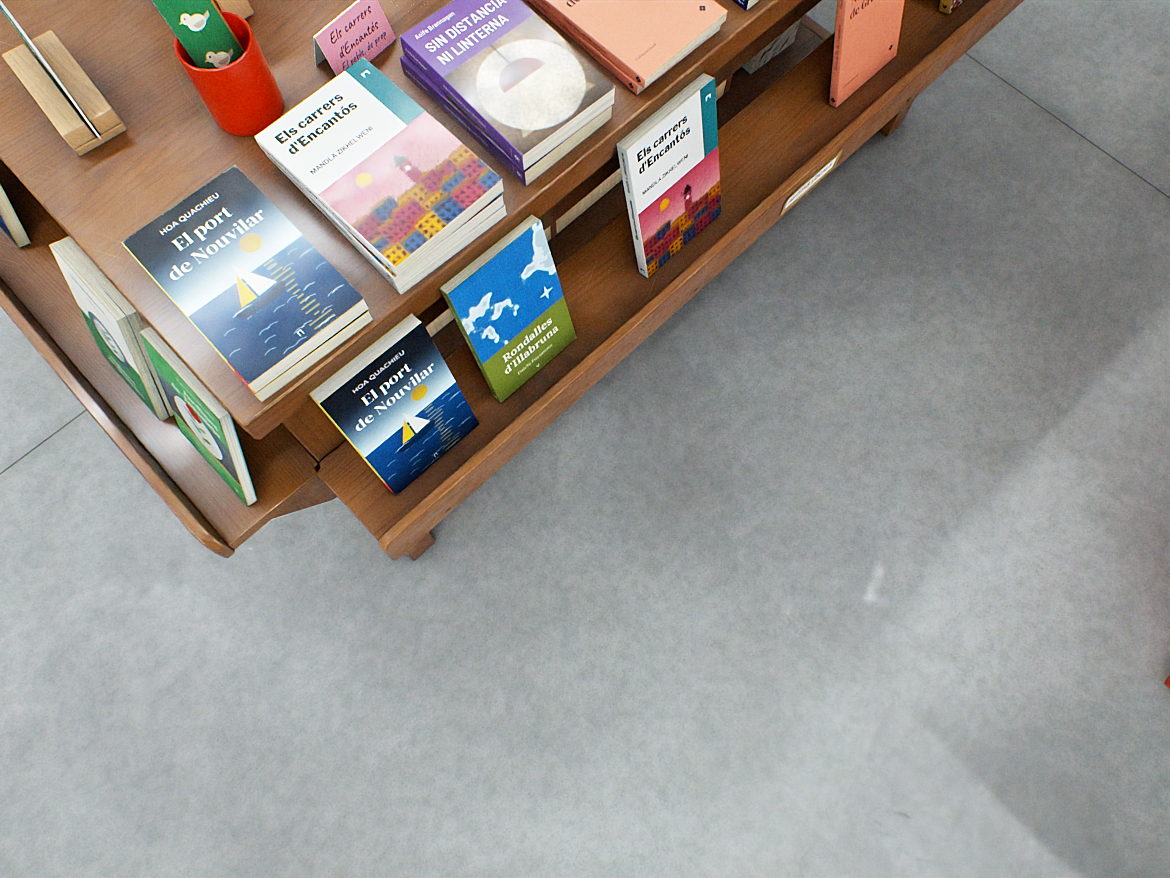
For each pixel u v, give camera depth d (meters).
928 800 1.549
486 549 1.698
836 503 1.739
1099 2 2.203
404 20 1.028
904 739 1.585
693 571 1.687
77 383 1.065
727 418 1.801
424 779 1.552
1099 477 1.764
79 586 1.666
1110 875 1.511
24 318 1.096
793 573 1.688
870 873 1.508
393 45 1.015
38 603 1.654
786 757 1.571
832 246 1.949
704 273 1.160
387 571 1.681
